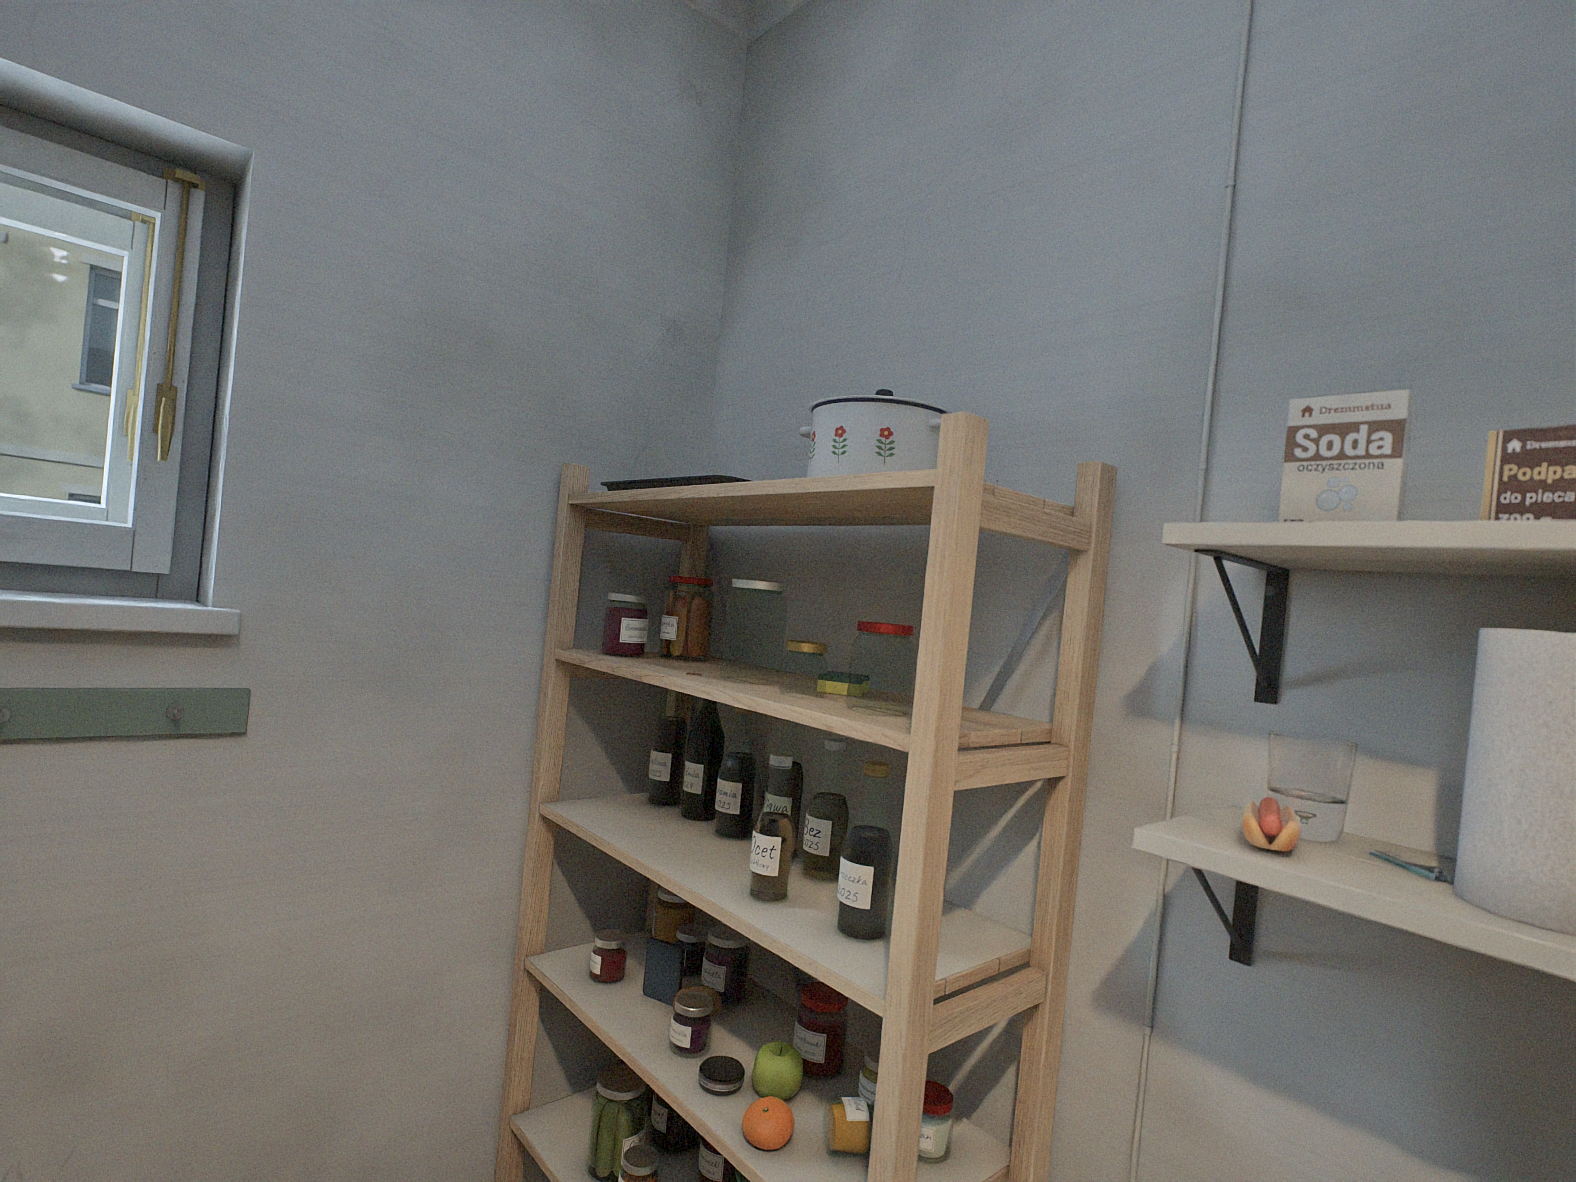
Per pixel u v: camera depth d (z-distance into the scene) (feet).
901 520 4.315
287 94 4.274
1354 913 2.273
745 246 5.987
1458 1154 2.701
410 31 4.637
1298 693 3.139
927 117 4.754
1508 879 2.145
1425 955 2.800
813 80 5.543
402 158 4.653
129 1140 4.128
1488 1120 2.652
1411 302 2.958
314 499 4.477
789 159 5.676
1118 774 3.641
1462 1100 2.702
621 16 5.469
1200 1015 3.320
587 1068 5.826
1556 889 2.072
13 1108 3.832
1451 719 2.792
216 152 4.255
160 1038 4.184
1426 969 2.795
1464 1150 2.690
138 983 4.110
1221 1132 3.232
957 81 4.605
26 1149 3.872
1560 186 2.678
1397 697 2.908
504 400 5.125
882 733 3.138
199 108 4.040
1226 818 3.019
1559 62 2.702
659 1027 4.560
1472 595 2.773
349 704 4.659
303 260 4.370
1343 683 3.032
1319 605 3.107
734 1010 4.825
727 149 6.092
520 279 5.140
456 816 5.099
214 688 4.203
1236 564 3.336
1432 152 2.942
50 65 3.682
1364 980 2.922
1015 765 3.324
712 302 6.094
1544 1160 2.549
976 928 3.834
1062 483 3.946
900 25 4.968
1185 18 3.653
